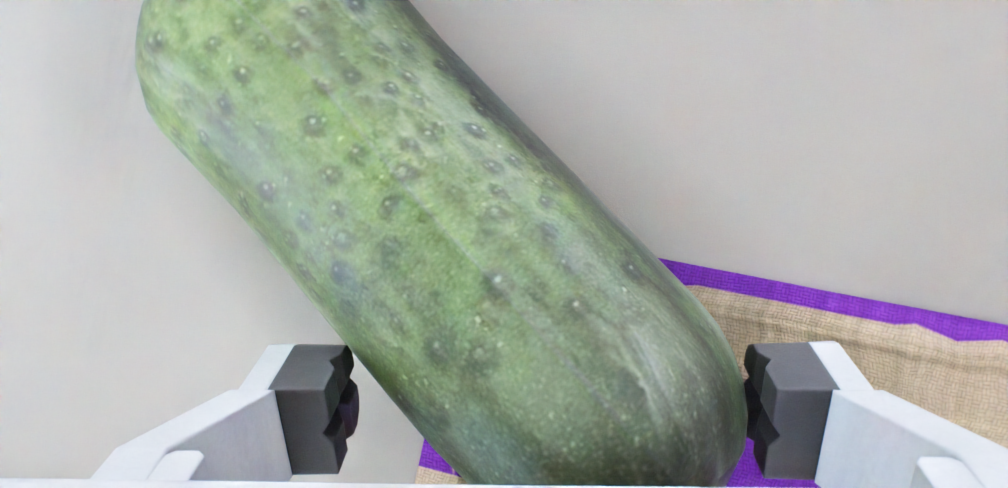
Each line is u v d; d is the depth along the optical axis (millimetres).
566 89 160
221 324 169
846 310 145
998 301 142
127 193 176
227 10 116
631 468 100
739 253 151
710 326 117
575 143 158
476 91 125
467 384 107
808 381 109
